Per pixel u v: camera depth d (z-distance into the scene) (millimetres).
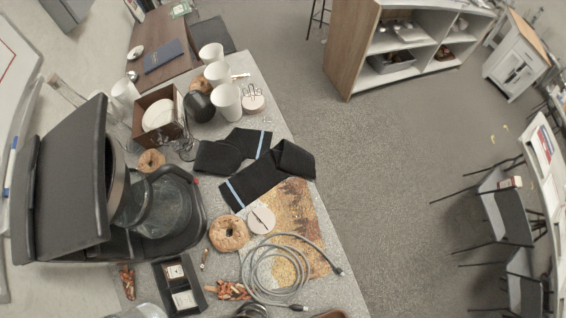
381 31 1224
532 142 580
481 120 1497
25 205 143
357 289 389
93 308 303
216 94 497
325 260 415
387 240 1231
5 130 191
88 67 575
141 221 295
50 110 363
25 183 154
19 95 234
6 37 149
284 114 1605
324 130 1537
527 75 1085
